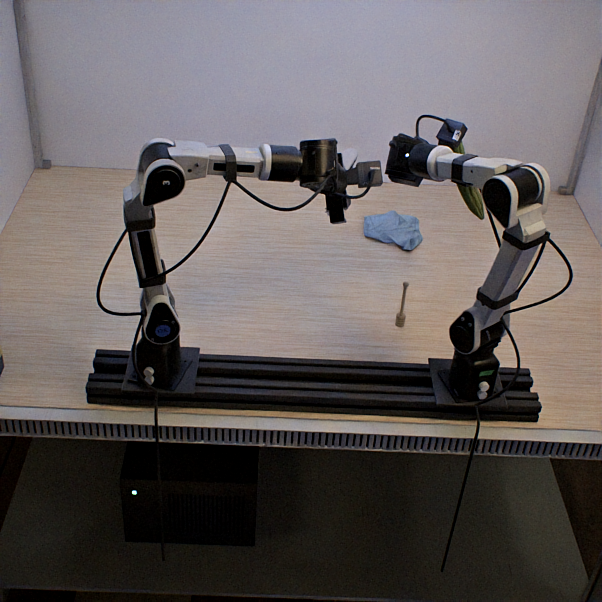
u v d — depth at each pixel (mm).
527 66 2119
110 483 2214
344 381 1627
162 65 2120
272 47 2093
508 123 2208
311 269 1955
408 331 1789
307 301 1855
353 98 2170
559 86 2149
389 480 2275
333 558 2065
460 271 1982
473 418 1582
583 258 2057
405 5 2032
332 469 2295
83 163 2279
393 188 2286
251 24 2060
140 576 1994
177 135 2231
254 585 1992
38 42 2087
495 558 2091
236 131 2224
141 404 1564
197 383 1566
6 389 1582
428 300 1882
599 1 2025
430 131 2222
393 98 2169
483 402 1515
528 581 2043
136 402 1561
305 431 1543
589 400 1647
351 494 2229
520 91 2157
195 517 2015
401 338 1769
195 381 1560
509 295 1453
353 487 2248
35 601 2193
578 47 2091
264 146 1363
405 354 1728
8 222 2044
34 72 2132
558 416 1606
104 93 2164
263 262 1967
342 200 1528
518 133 2225
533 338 1794
